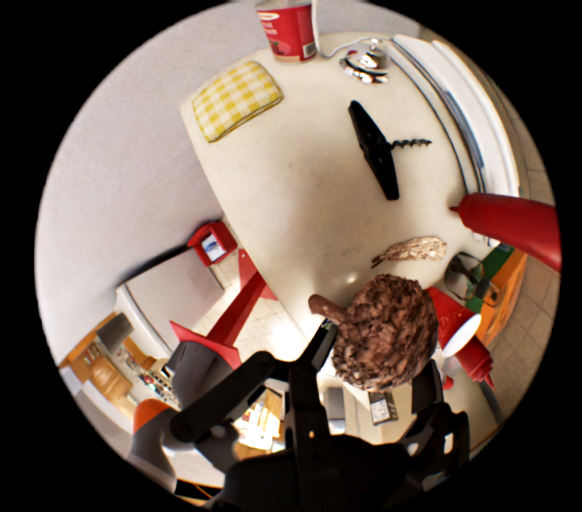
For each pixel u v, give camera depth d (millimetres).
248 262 1212
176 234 769
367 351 60
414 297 64
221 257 1127
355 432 375
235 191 175
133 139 99
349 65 80
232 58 74
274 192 172
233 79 100
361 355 61
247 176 167
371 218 171
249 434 1062
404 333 54
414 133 118
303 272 205
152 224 442
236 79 101
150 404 145
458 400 185
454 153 110
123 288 447
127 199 213
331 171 157
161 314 647
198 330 1683
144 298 571
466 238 154
